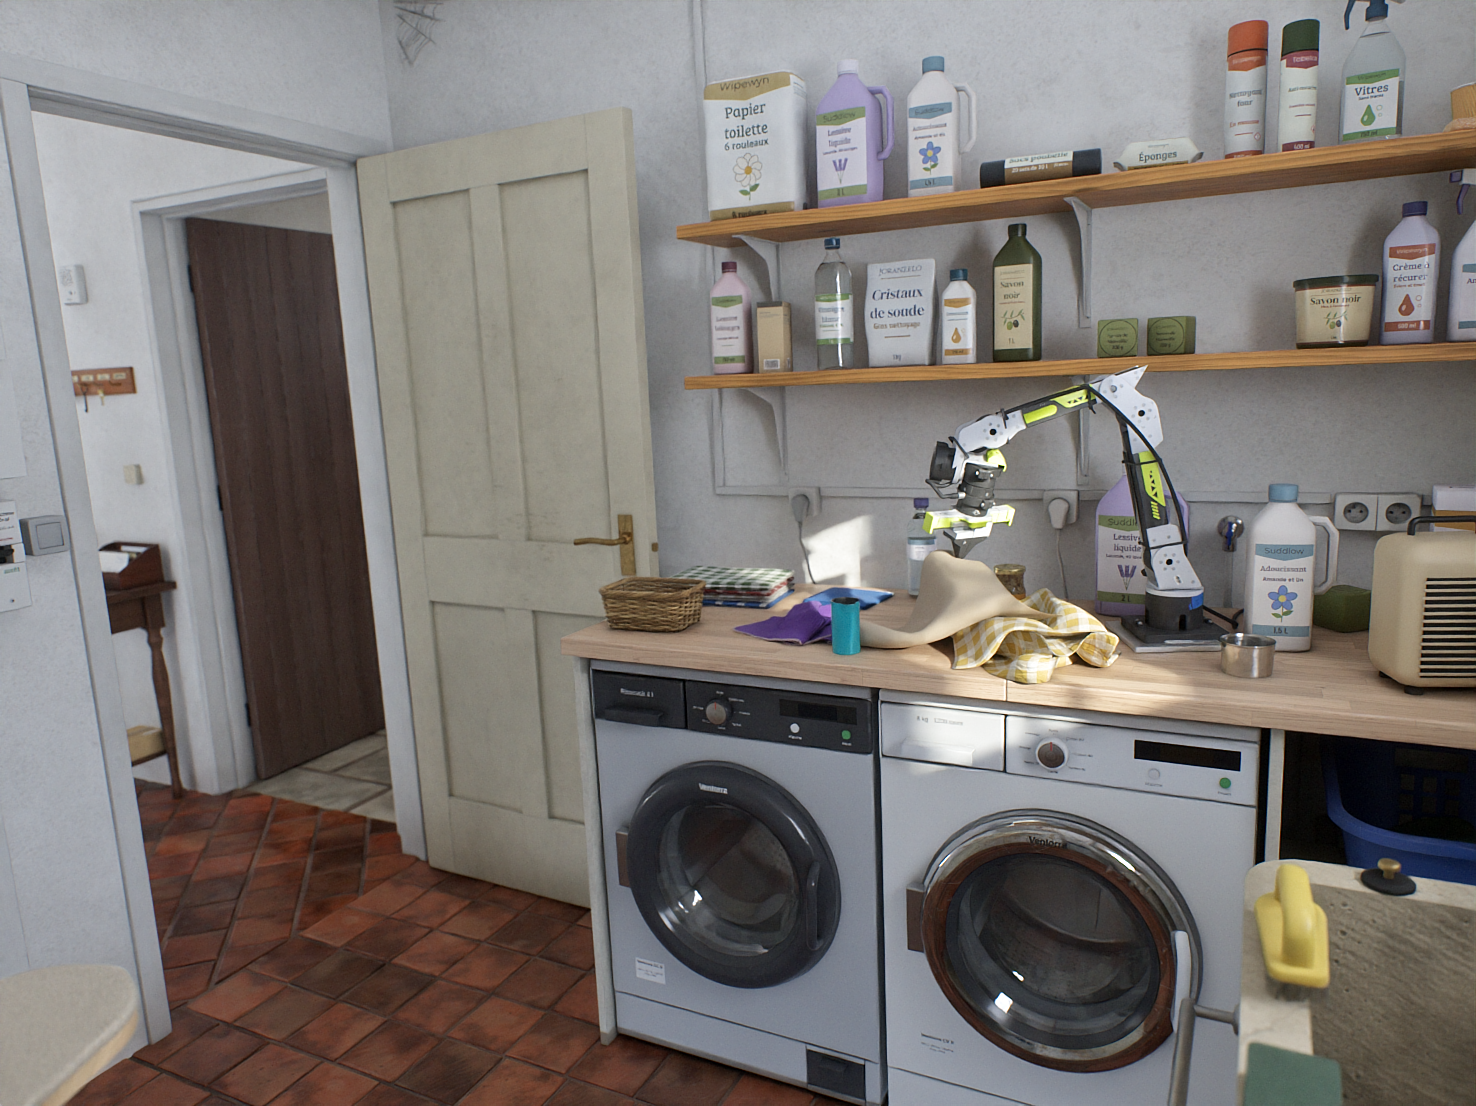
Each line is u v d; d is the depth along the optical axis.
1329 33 1.806
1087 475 2.114
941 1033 1.843
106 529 3.677
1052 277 2.084
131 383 3.450
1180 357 1.792
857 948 1.891
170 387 3.423
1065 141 2.029
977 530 1.834
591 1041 2.200
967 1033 1.819
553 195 2.417
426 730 2.924
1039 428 2.147
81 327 3.542
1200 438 2.011
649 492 2.434
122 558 3.434
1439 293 1.799
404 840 3.114
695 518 2.562
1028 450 2.165
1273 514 1.680
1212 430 1.999
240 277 3.591
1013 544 2.213
